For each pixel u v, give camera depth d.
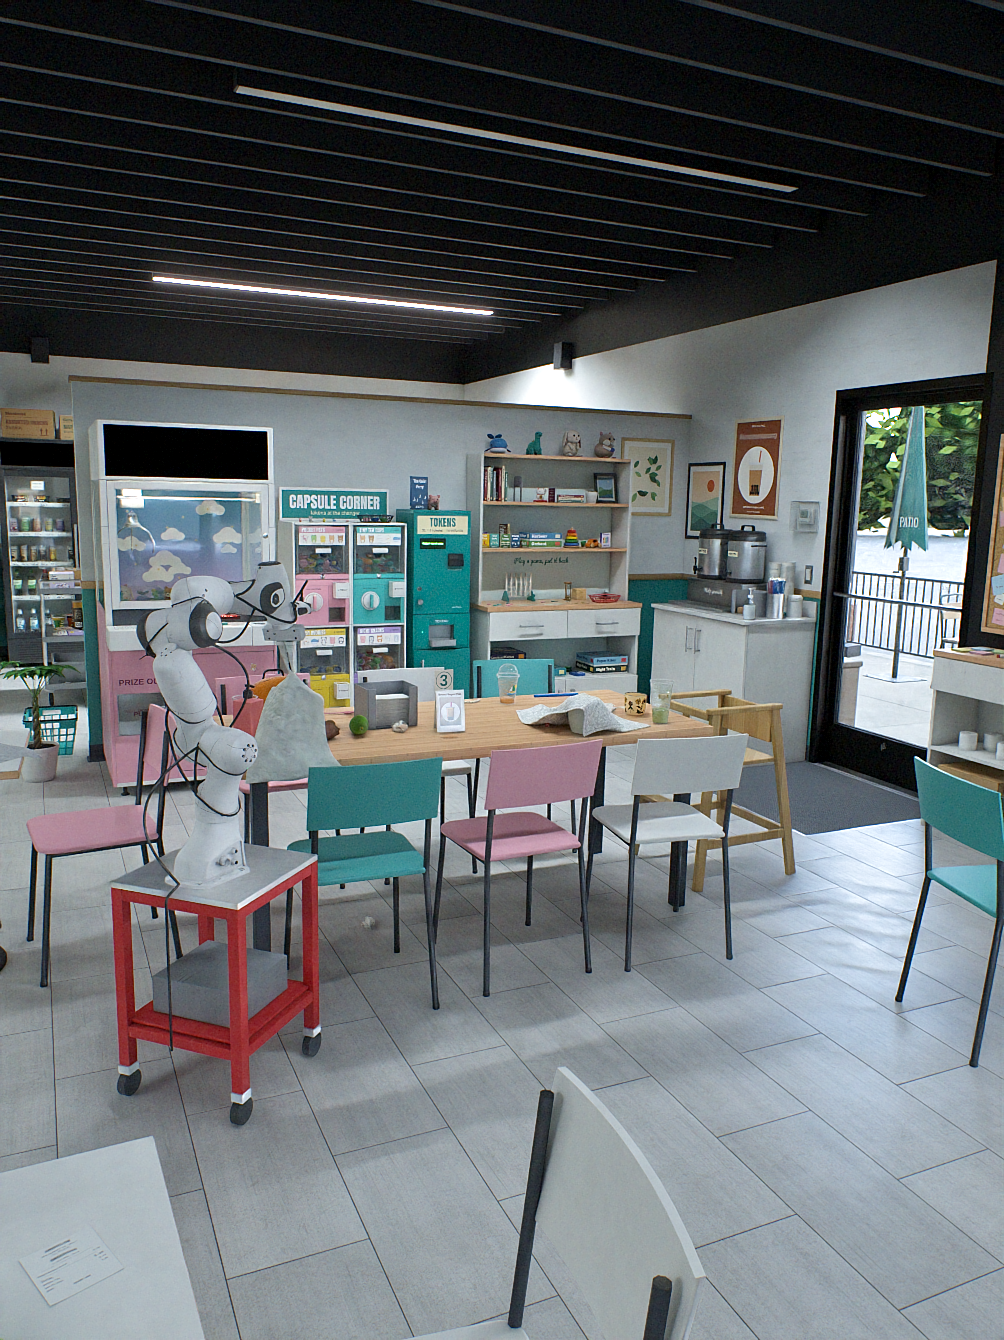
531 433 6.845
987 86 4.333
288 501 6.163
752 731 4.462
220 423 6.011
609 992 3.347
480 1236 2.231
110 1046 2.958
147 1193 1.254
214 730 2.629
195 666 2.529
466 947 3.657
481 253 6.906
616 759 6.346
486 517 6.788
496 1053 2.965
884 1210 2.341
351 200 5.703
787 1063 2.946
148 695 5.581
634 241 6.464
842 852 4.742
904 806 5.490
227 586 2.683
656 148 4.839
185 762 5.438
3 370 9.261
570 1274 2.127
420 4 3.709
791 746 6.348
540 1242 2.217
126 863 4.404
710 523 7.191
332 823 2.987
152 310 9.481
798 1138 2.600
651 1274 1.129
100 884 4.164
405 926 3.824
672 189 5.609
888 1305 2.064
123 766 5.309
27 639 9.054
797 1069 2.916
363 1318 2.002
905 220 5.473
